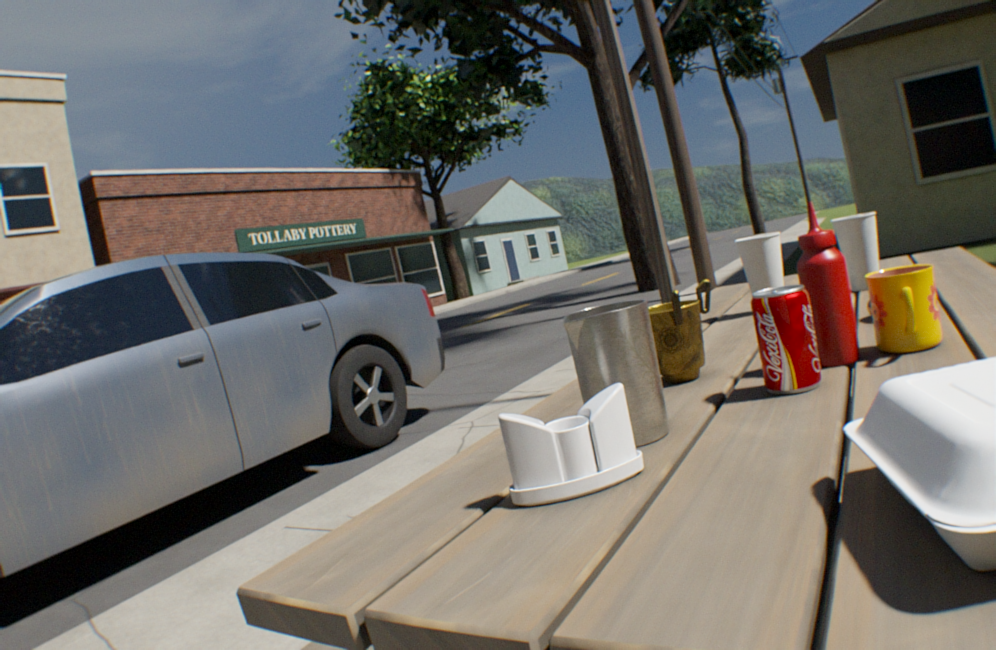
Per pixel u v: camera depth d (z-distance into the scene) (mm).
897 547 351
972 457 290
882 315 767
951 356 692
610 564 430
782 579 356
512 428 566
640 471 596
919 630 274
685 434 671
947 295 1041
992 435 289
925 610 287
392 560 516
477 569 469
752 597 347
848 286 773
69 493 2431
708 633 324
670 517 481
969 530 272
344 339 3968
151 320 2988
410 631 415
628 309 654
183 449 2927
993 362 395
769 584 355
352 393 4123
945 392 368
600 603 383
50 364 2513
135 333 2888
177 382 2960
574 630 360
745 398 747
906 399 379
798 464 516
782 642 299
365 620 436
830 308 770
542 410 930
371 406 4161
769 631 311
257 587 510
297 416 3560
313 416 3662
